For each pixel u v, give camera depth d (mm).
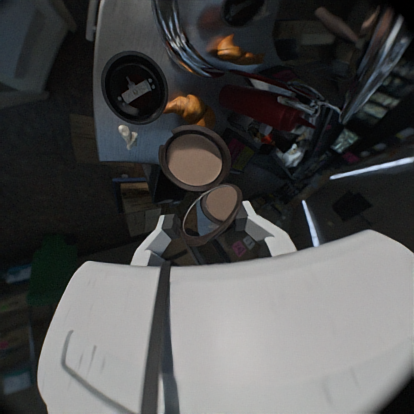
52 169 605
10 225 574
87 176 828
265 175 3831
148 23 69
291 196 11356
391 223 871
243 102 159
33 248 895
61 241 1011
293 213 9371
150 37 82
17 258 799
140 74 93
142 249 66
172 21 66
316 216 4372
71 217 1001
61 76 310
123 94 111
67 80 340
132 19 60
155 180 621
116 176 1006
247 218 65
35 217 720
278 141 259
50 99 350
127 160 212
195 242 64
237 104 171
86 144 649
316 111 64
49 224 870
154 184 645
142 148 211
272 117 134
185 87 157
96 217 1229
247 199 5311
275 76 60
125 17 55
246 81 186
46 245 854
